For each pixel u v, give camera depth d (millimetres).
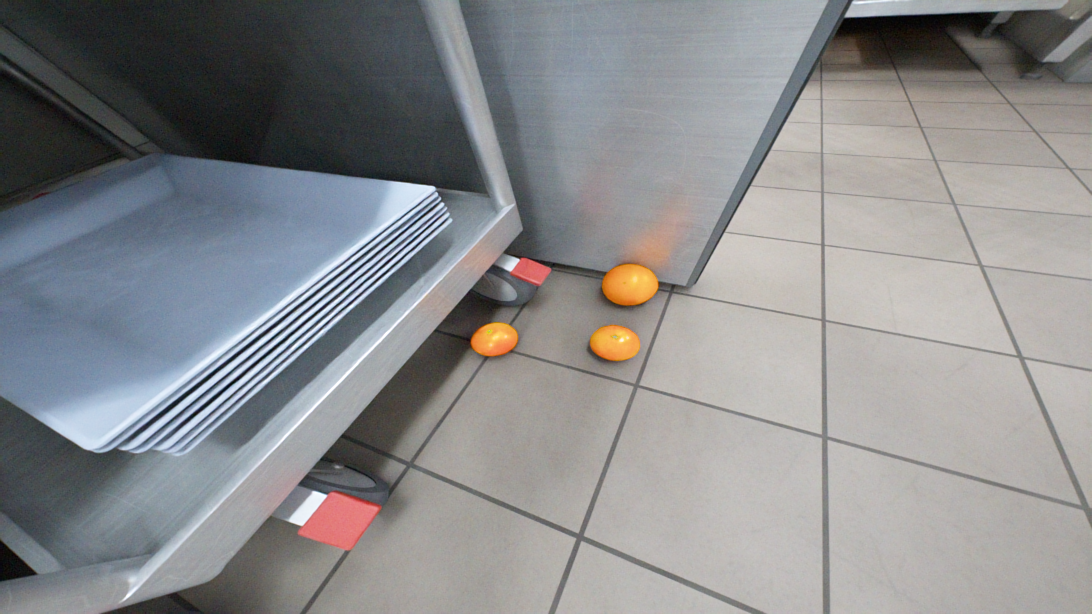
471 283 326
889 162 675
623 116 286
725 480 326
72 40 432
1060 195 563
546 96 292
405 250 262
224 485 183
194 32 356
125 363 206
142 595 160
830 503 307
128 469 207
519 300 463
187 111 491
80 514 192
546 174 373
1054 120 728
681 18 216
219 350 172
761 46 216
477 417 392
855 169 669
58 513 193
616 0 218
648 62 244
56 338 222
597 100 281
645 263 460
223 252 289
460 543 311
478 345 414
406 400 415
